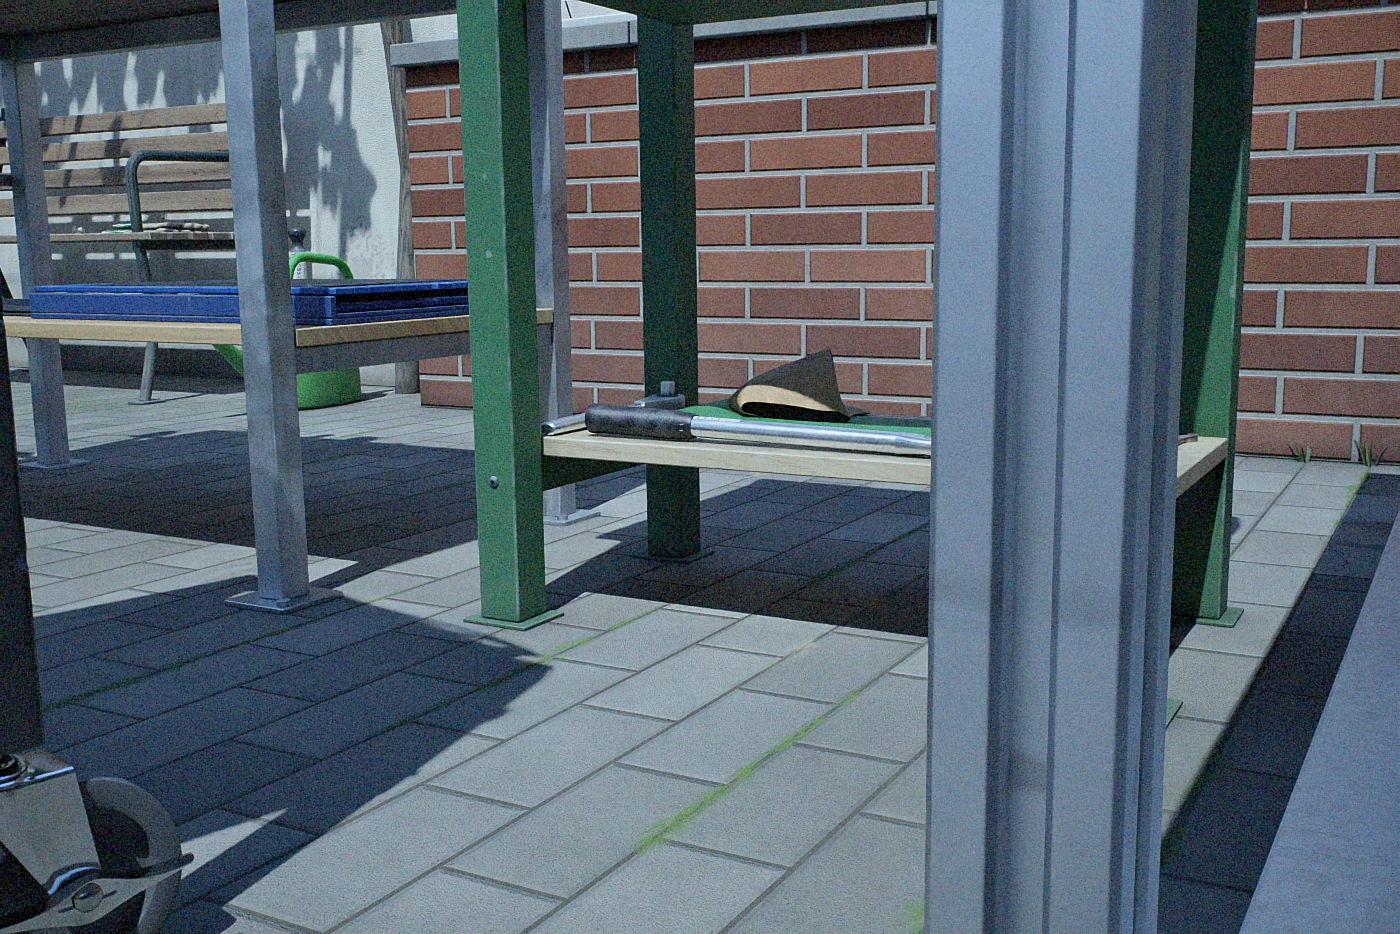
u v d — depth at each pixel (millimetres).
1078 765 204
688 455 1353
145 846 750
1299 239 2361
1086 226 191
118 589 1599
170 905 755
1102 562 197
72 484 2320
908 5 2601
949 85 198
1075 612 200
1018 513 210
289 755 1069
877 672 1256
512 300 1372
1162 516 212
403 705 1182
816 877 853
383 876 862
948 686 212
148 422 3141
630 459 1387
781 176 2813
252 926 800
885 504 2056
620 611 1476
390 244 3794
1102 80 187
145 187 4233
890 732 1103
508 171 1352
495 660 1307
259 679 1258
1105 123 188
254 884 853
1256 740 1075
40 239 2448
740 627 1409
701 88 2871
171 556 1767
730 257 2898
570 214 3076
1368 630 565
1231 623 1387
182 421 3151
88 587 1610
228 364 4173
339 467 2465
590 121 3014
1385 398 2334
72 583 1630
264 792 997
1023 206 202
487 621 1428
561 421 1453
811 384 1499
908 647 1332
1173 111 202
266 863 882
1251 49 1325
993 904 215
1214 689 1198
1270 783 991
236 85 1429
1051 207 200
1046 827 209
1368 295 2323
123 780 734
